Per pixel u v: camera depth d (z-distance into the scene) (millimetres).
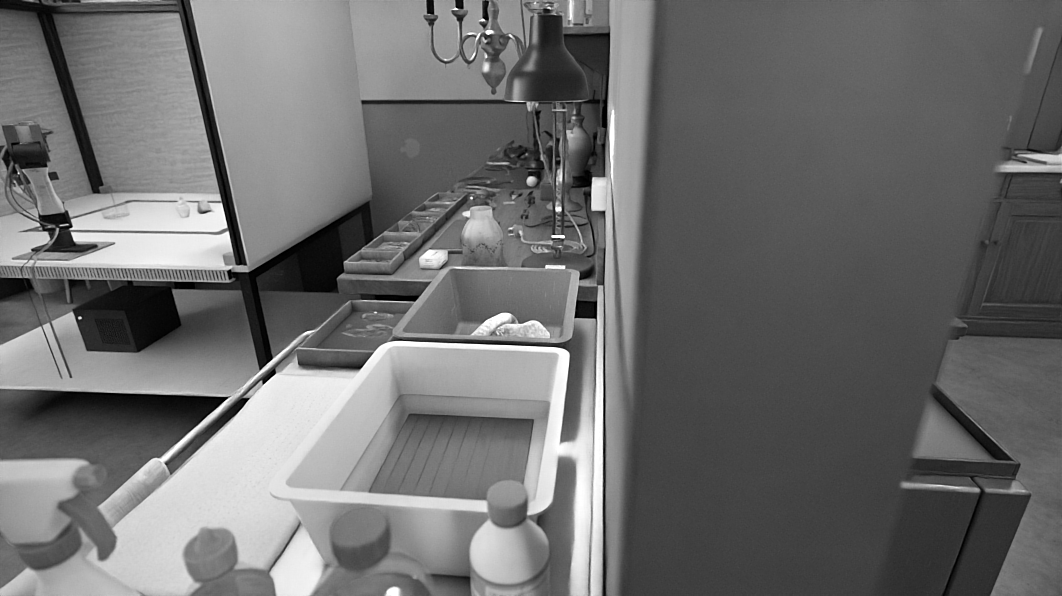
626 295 350
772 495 225
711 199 183
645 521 236
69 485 396
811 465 217
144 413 2404
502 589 466
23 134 1796
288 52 2048
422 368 880
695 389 210
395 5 3233
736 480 224
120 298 2467
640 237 223
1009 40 158
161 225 2337
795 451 216
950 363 2758
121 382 2190
